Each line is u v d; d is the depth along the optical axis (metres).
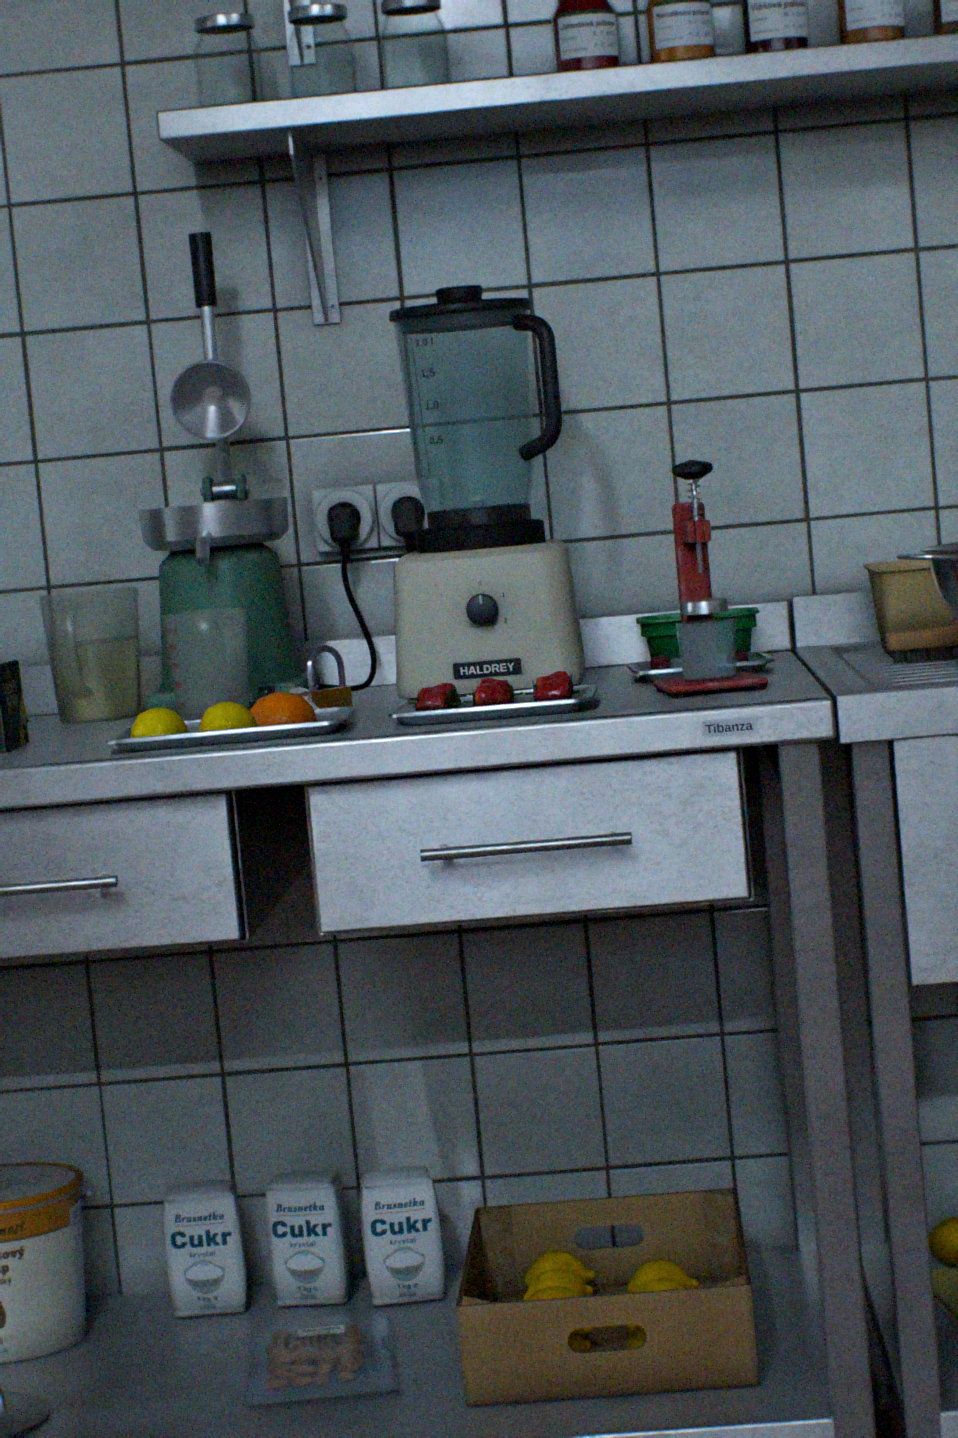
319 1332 3.211
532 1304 2.978
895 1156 2.827
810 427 3.443
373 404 3.466
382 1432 2.938
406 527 3.400
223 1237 3.398
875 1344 3.472
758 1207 3.526
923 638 3.105
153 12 3.439
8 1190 3.331
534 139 3.430
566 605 3.130
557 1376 2.983
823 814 2.805
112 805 2.839
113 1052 3.549
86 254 3.468
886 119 3.409
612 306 3.442
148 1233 3.567
